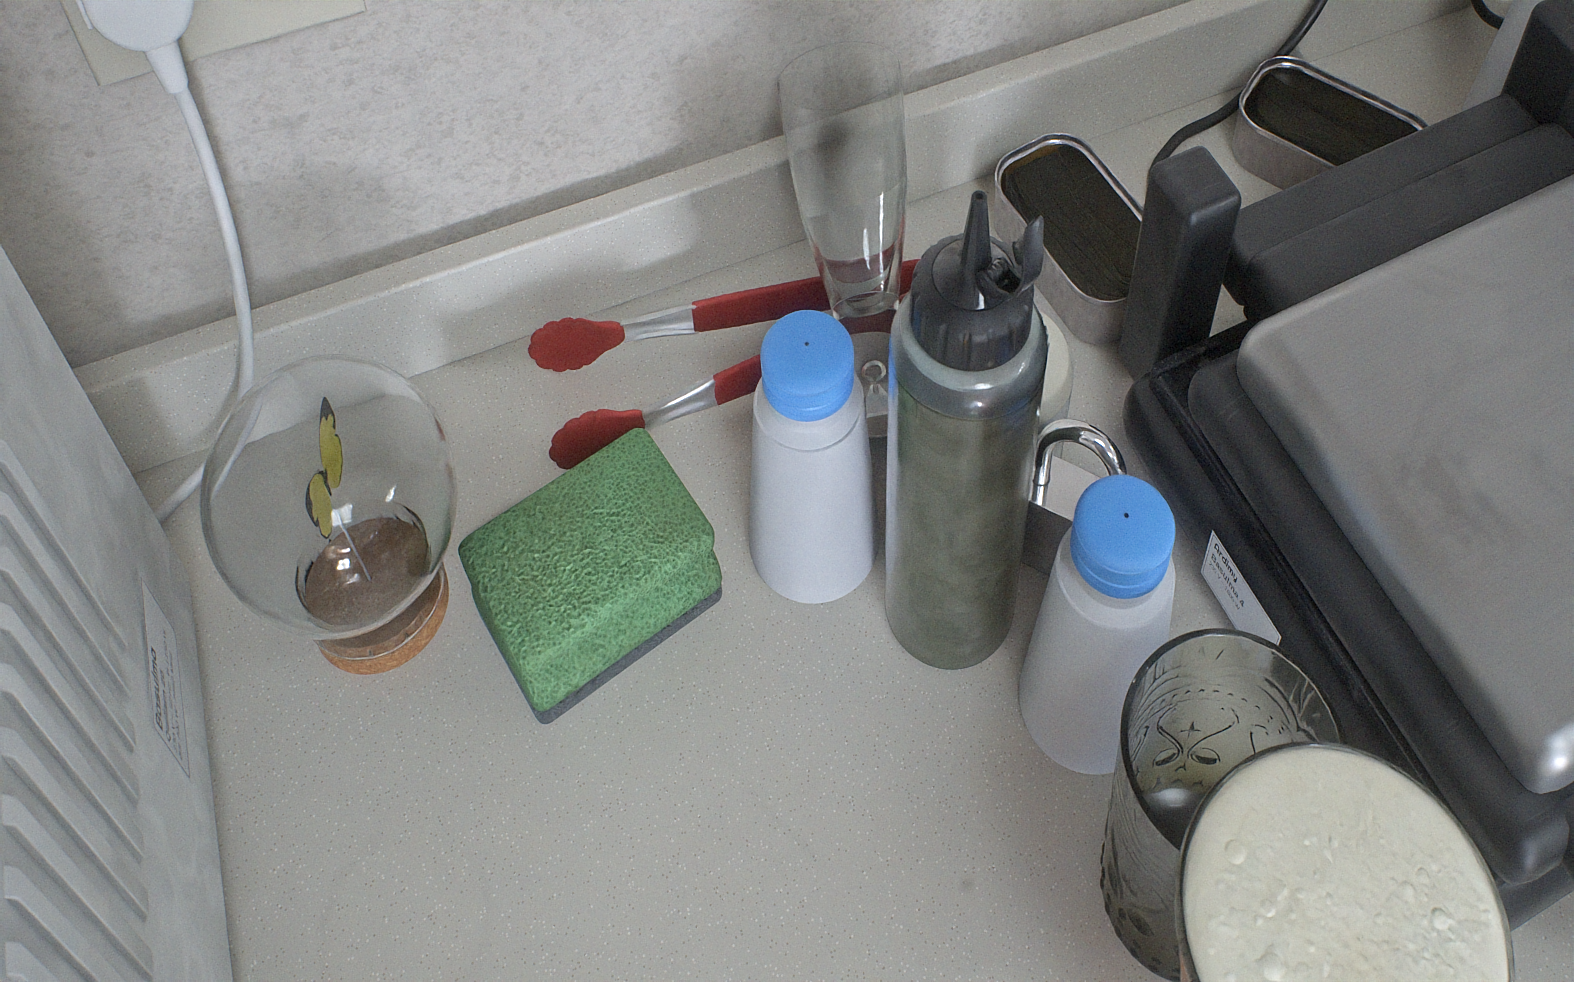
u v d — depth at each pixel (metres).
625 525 0.583
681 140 0.691
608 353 0.689
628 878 0.547
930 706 0.588
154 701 0.501
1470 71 0.809
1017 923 0.539
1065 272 0.690
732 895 0.544
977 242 0.461
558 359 0.678
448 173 0.646
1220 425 0.556
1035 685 0.563
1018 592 0.618
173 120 0.574
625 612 0.584
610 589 0.566
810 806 0.564
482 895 0.543
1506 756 0.469
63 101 0.550
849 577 0.609
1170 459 0.607
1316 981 0.331
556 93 0.643
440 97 0.619
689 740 0.579
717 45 0.663
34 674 0.397
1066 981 0.527
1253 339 0.547
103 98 0.556
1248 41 0.776
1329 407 0.524
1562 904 0.546
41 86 0.543
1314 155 0.728
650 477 0.596
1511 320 0.548
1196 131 0.773
